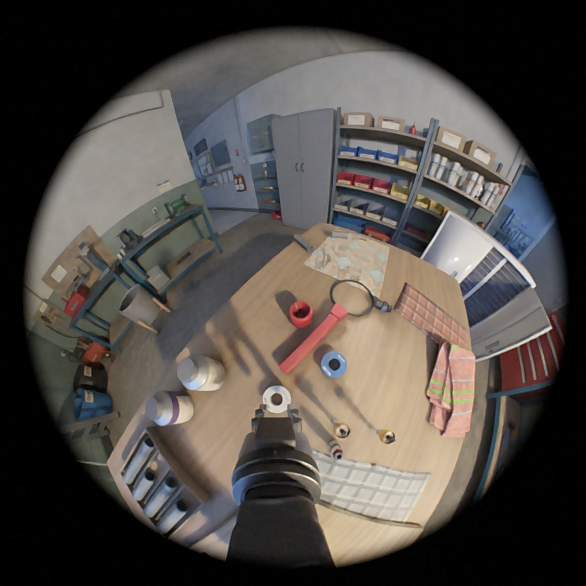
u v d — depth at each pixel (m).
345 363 0.245
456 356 0.191
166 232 1.467
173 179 1.127
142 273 1.363
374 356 0.260
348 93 0.525
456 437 0.099
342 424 0.145
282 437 0.070
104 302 0.892
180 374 0.169
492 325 0.436
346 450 0.153
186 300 1.431
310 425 0.190
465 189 0.530
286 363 0.247
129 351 0.982
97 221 0.521
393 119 0.484
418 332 0.277
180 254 1.817
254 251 1.909
